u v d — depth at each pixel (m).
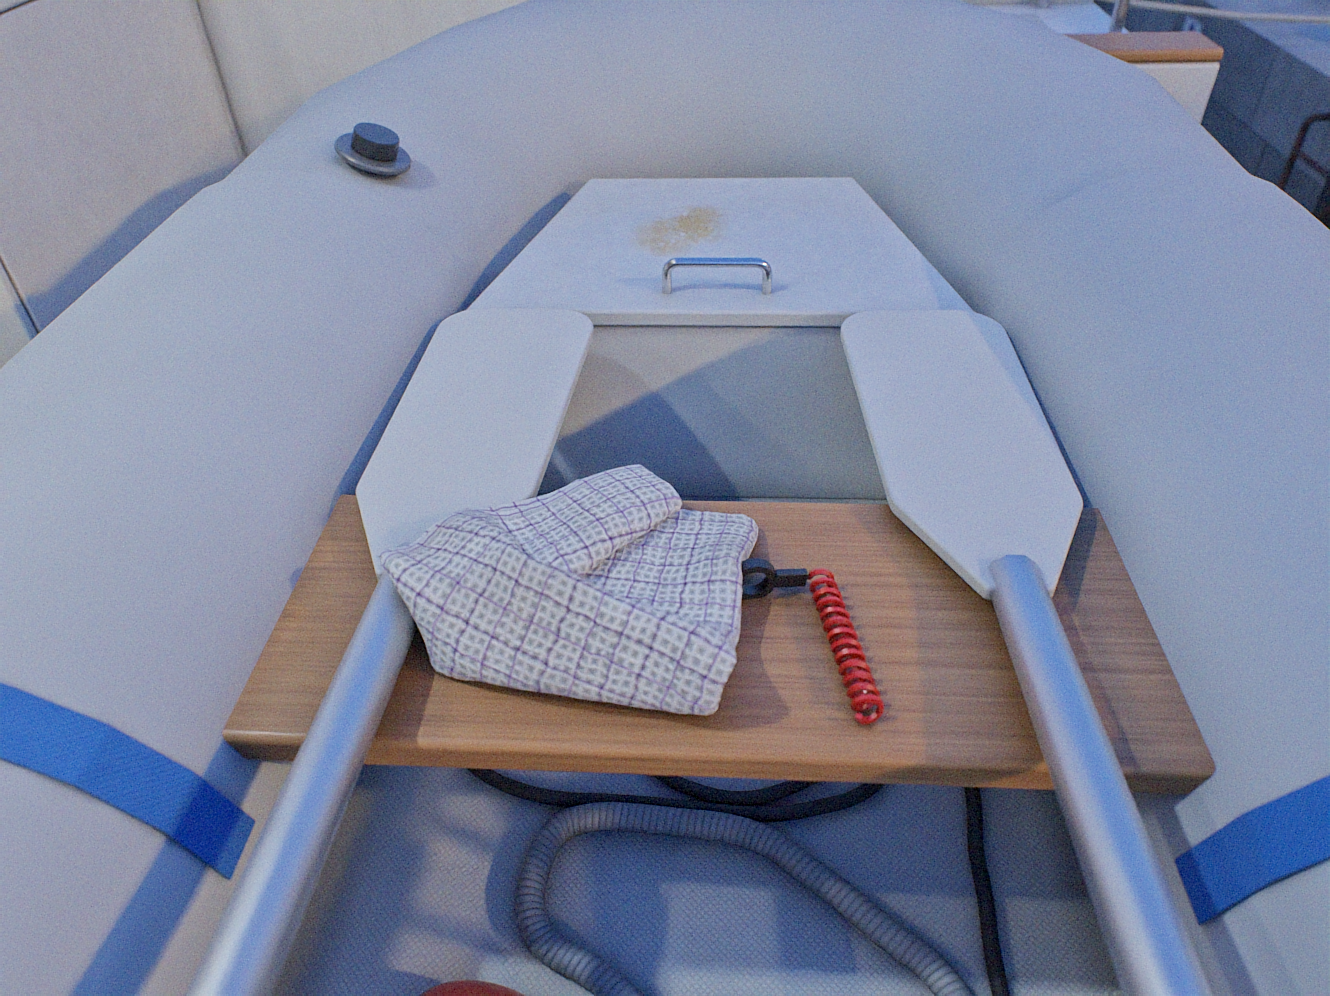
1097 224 0.849
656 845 0.744
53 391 0.632
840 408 0.984
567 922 0.699
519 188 1.163
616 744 0.521
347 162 0.996
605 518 0.614
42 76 1.260
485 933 0.694
